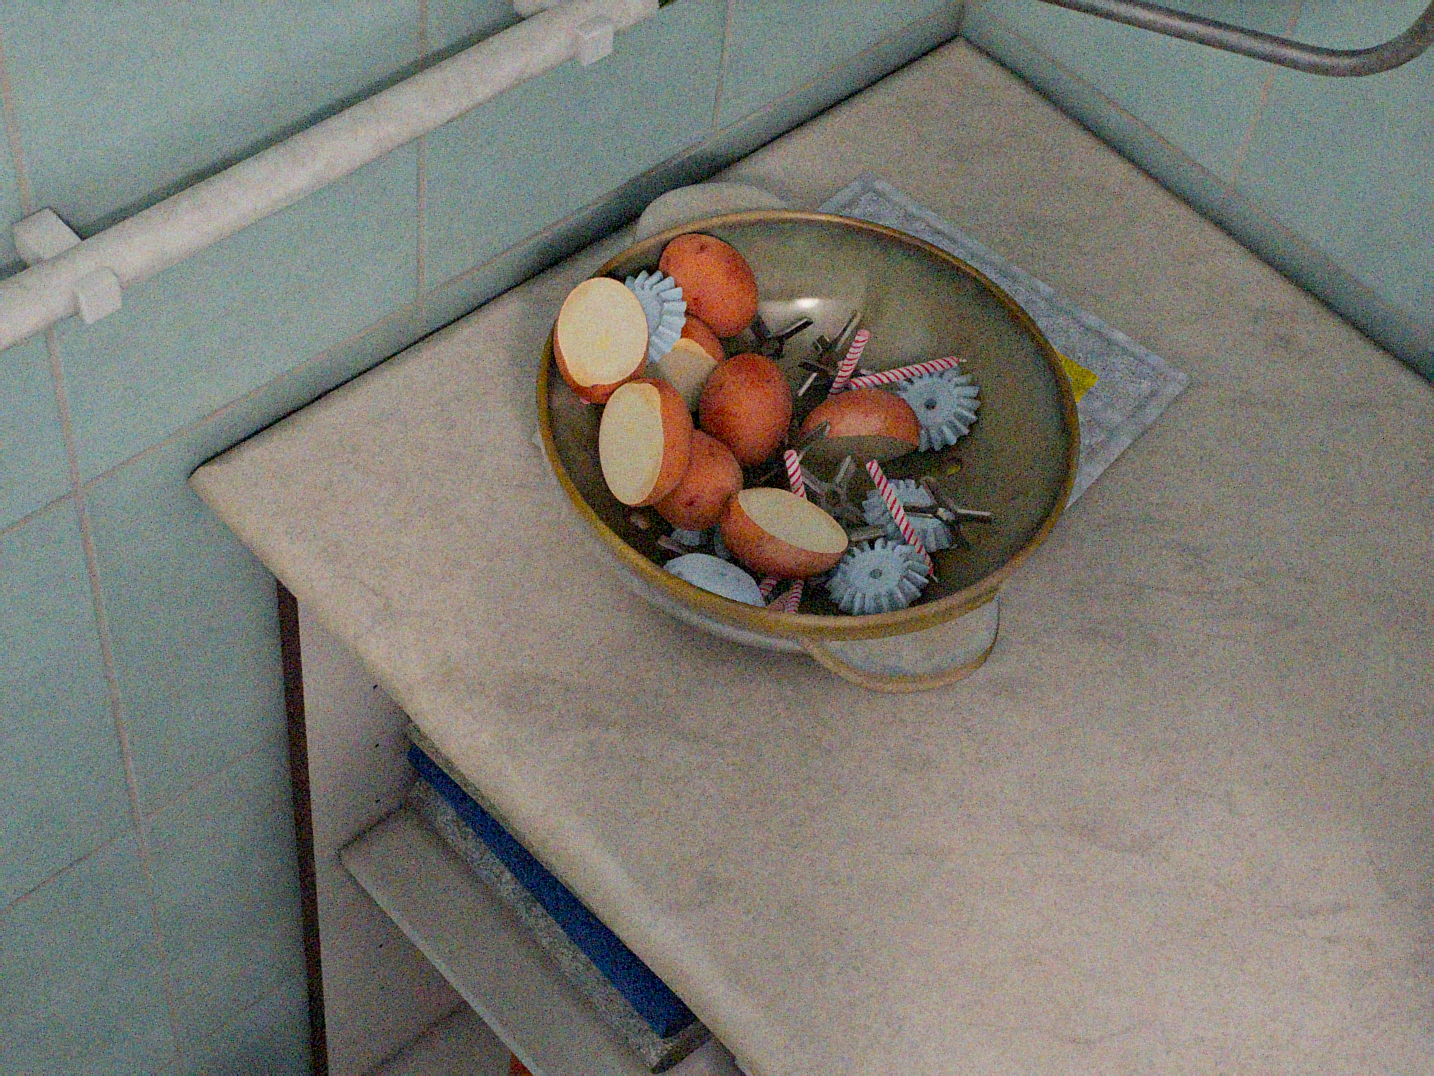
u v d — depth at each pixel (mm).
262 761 1369
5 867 1247
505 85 1025
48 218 938
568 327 1059
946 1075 957
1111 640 1102
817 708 1063
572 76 1139
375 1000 1667
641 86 1187
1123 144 1324
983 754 1056
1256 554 1143
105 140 943
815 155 1289
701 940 985
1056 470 1075
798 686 1069
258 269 1066
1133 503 1156
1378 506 1170
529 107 1131
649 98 1199
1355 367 1228
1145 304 1242
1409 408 1213
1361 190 1210
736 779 1035
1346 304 1258
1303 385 1216
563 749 1036
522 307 1198
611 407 1051
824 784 1038
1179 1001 988
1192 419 1194
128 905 1369
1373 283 1236
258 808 1403
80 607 1141
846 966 984
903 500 1101
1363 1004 996
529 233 1203
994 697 1076
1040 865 1023
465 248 1171
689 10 1172
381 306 1153
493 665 1060
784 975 978
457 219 1150
